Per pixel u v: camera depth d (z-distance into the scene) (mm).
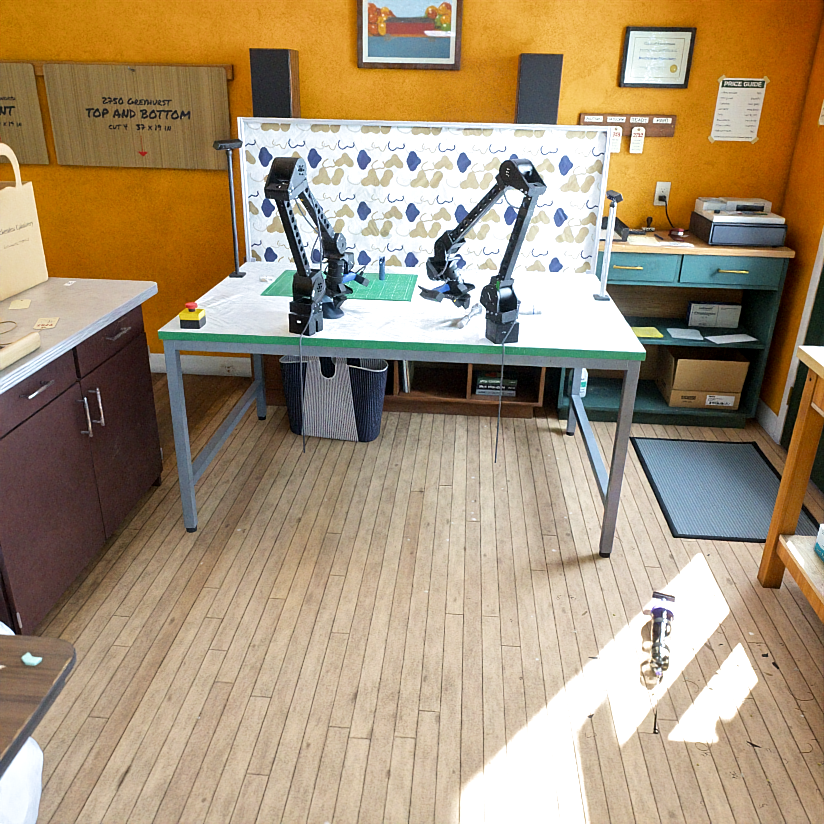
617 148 3698
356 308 2827
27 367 2016
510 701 2098
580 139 3217
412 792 1821
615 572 2670
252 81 3481
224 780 1842
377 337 2506
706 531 2923
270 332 2533
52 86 3800
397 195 3369
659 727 2023
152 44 3713
